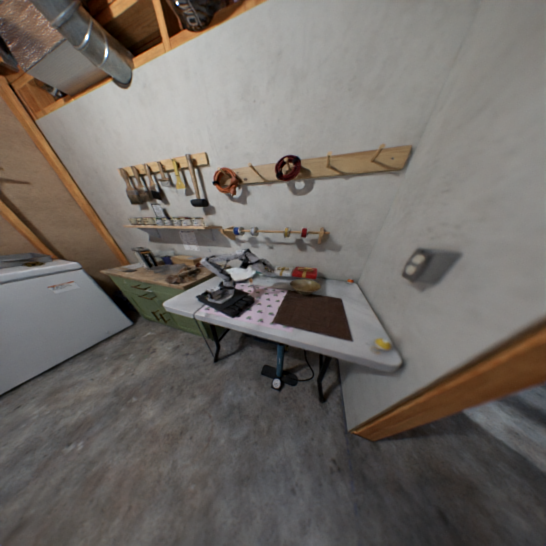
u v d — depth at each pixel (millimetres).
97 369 861
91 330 980
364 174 572
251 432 605
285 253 884
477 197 264
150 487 478
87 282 922
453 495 466
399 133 487
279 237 839
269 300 617
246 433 602
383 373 440
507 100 246
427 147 435
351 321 487
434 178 382
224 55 518
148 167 824
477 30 334
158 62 587
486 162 260
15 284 697
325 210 686
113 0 542
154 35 642
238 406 690
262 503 451
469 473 508
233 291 563
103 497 460
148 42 665
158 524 419
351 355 362
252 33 472
